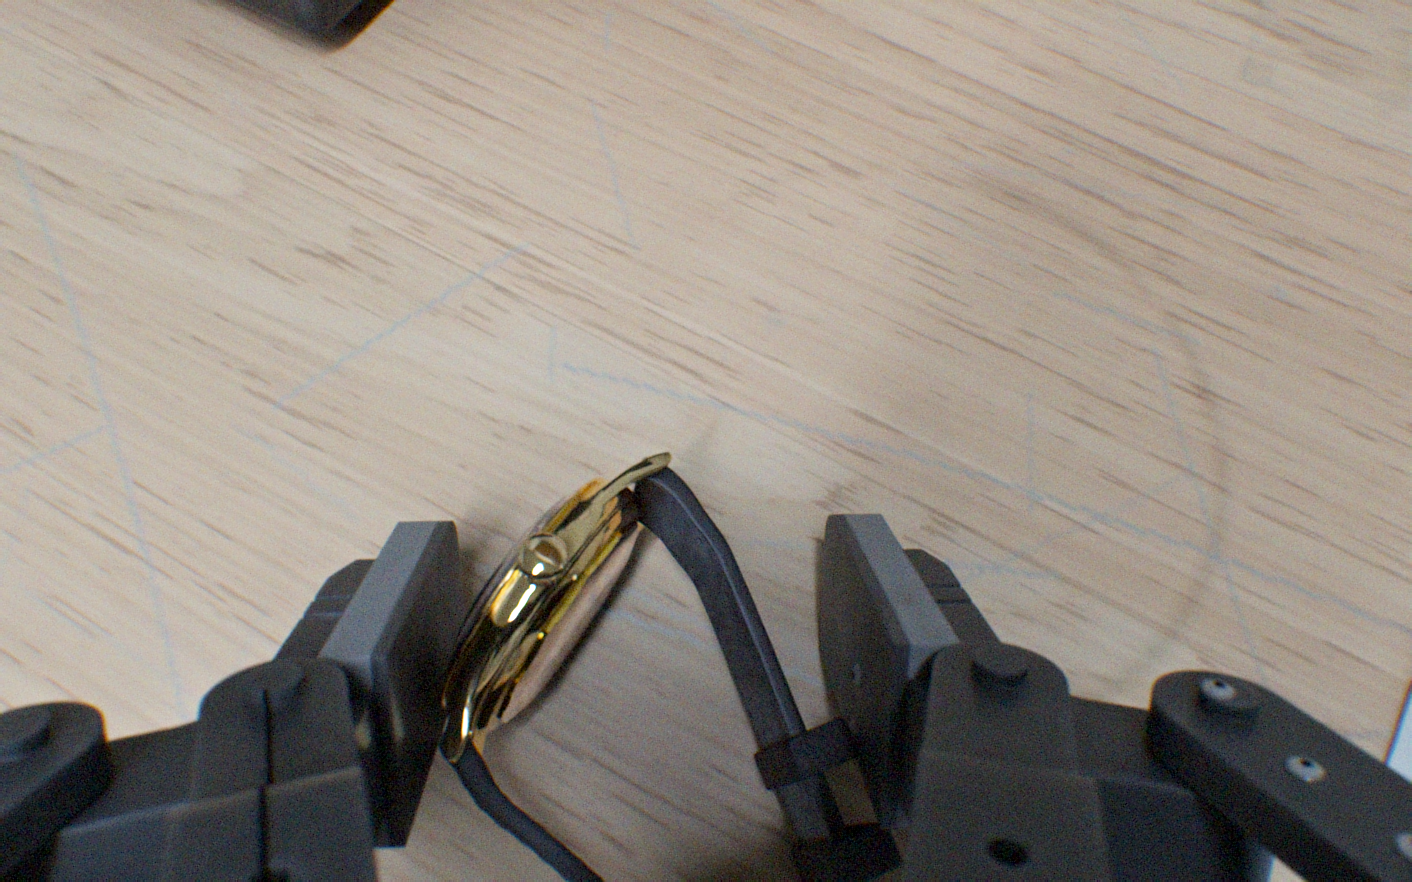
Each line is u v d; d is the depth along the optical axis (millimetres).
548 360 159
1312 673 140
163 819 79
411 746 103
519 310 163
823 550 146
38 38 187
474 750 107
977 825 63
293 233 169
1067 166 179
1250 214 175
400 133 179
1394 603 145
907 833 130
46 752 78
